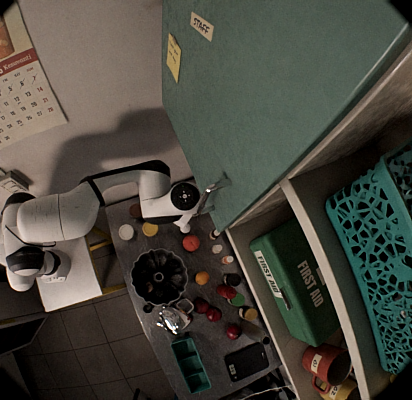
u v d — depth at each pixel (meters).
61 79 0.331
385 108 0.101
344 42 0.063
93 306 1.414
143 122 0.595
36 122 0.384
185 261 0.923
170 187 0.529
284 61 0.106
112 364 1.216
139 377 1.205
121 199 1.033
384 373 0.102
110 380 1.138
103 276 1.543
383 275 0.112
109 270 1.575
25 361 0.986
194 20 0.186
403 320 0.088
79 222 0.361
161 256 0.907
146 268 0.881
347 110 0.086
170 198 0.456
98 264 1.577
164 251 0.865
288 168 0.148
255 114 0.160
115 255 1.640
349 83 0.072
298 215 0.178
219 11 0.139
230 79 0.174
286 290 0.278
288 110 0.122
